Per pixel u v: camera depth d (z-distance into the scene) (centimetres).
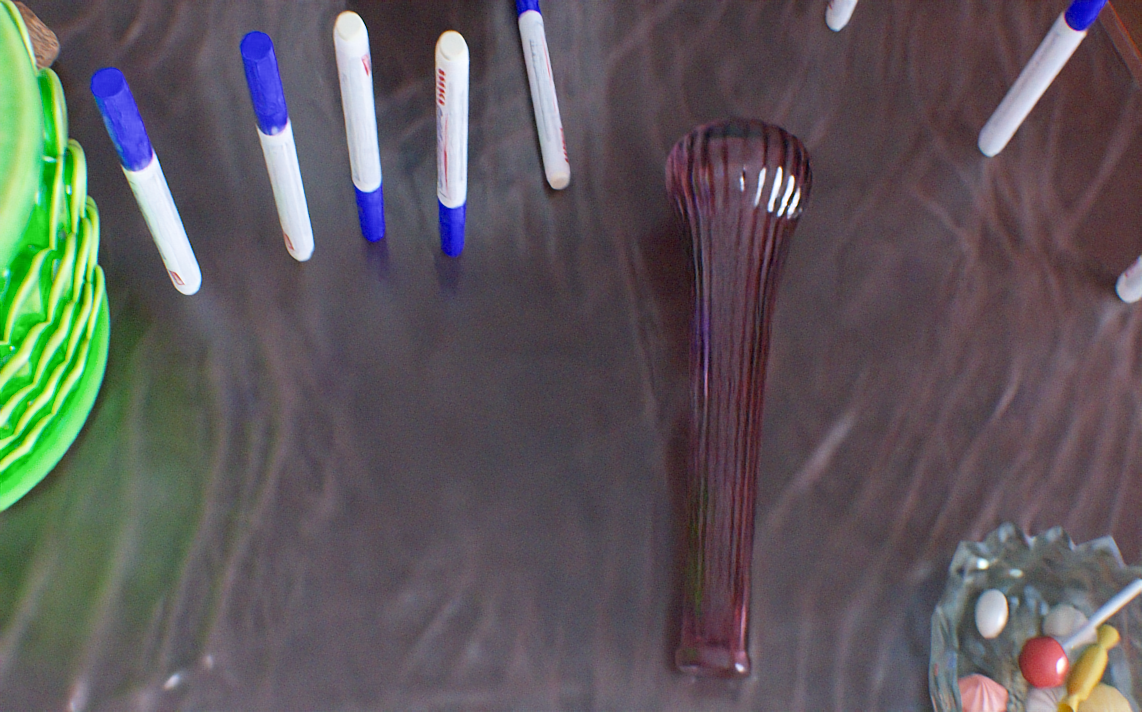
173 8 58.4
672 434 52.4
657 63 61.1
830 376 54.7
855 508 52.1
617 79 60.3
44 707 44.3
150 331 51.1
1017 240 59.4
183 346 51.0
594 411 52.3
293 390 50.9
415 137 57.2
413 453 50.4
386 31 59.6
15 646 45.0
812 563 50.8
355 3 60.0
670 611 49.0
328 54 58.5
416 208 55.5
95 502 47.7
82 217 43.7
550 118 56.9
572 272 55.2
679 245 56.6
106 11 57.8
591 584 49.0
